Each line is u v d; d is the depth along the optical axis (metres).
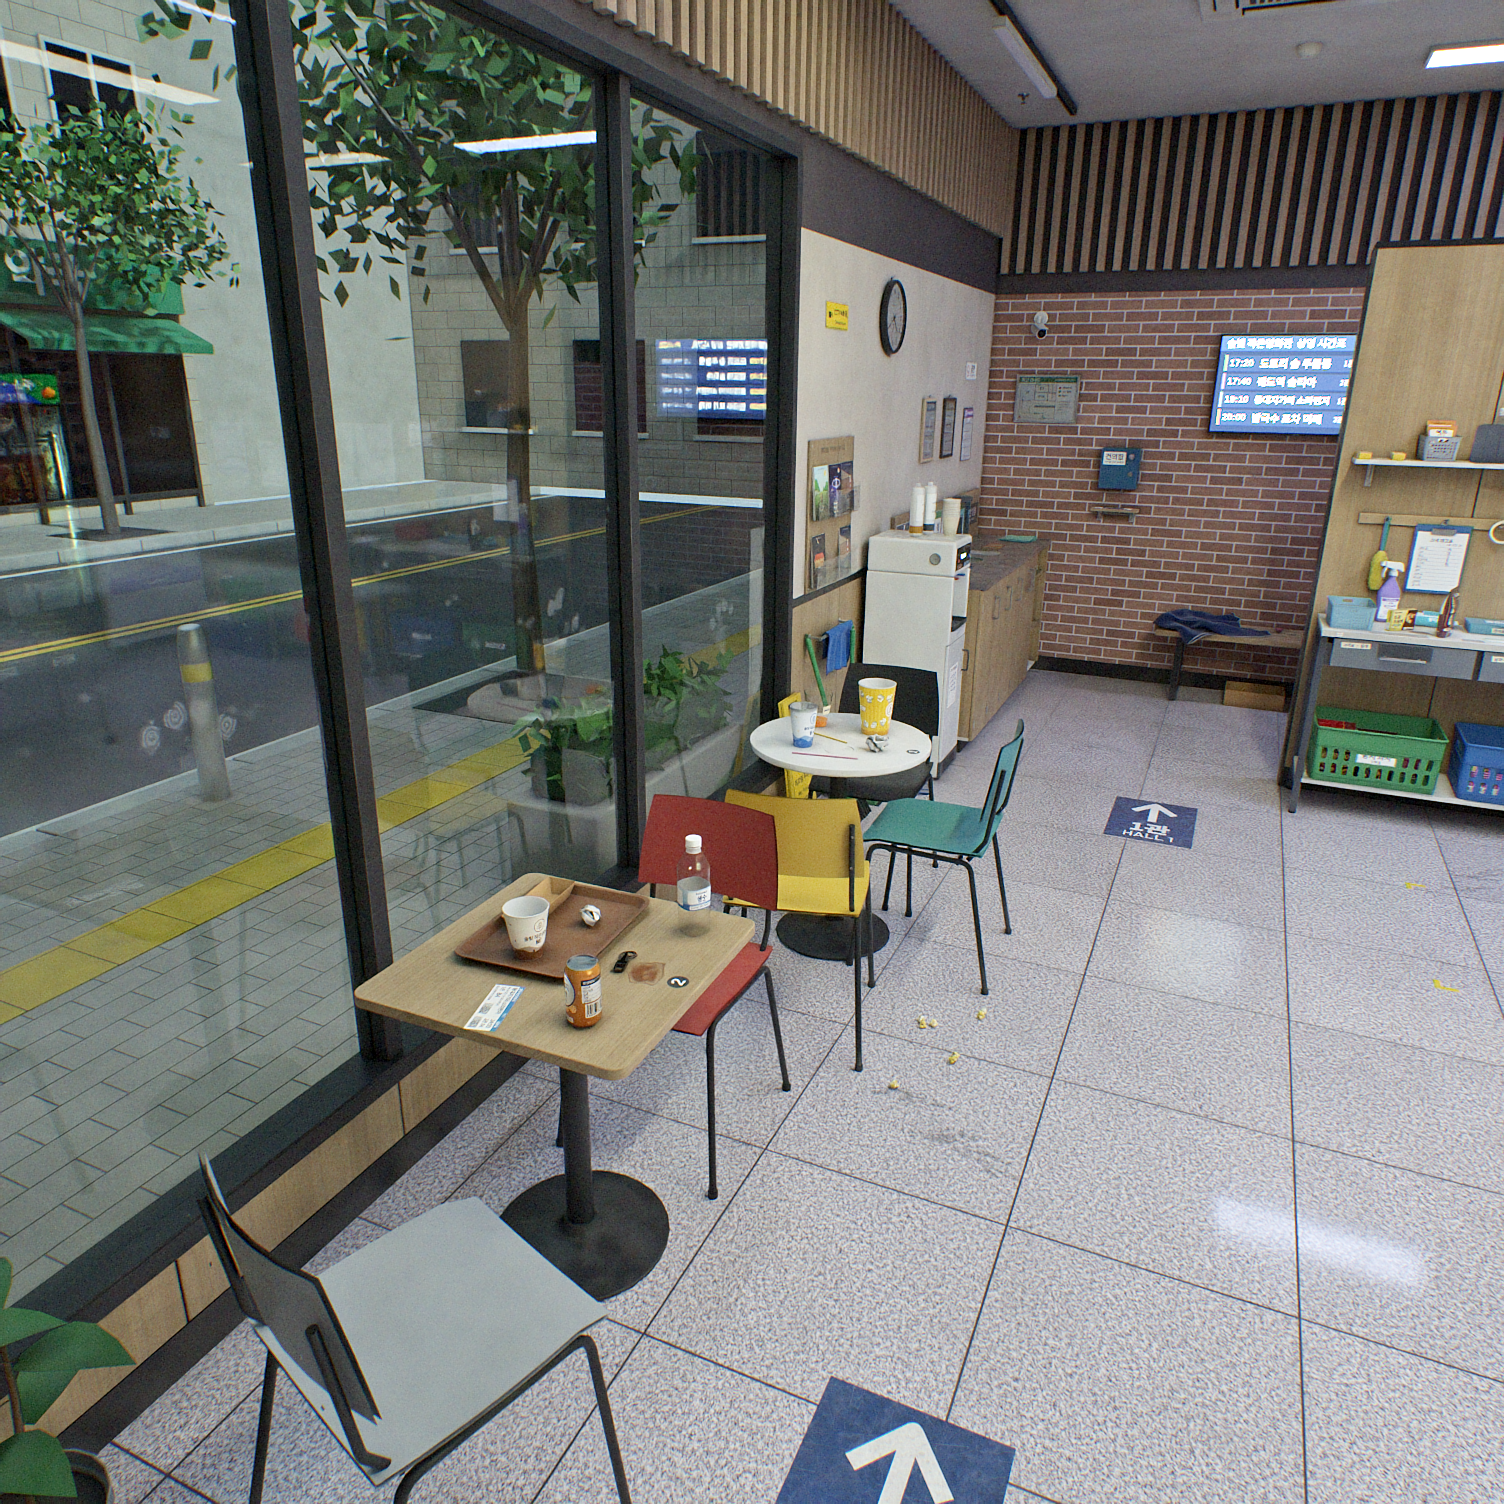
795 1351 2.136
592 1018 1.932
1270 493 6.423
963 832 3.497
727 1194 2.546
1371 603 4.674
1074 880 4.191
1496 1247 2.418
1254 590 6.611
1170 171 6.162
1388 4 4.267
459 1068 2.743
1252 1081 2.987
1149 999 3.381
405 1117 2.573
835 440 4.515
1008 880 4.183
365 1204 2.483
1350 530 4.785
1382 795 5.042
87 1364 1.530
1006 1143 2.730
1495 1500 1.866
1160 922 3.870
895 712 4.131
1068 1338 2.173
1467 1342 2.175
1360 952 3.680
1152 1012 3.311
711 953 2.200
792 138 3.750
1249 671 6.757
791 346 4.020
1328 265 5.980
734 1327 2.188
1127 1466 1.916
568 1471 1.895
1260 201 6.025
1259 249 6.059
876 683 3.624
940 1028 3.215
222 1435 1.952
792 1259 2.360
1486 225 5.646
